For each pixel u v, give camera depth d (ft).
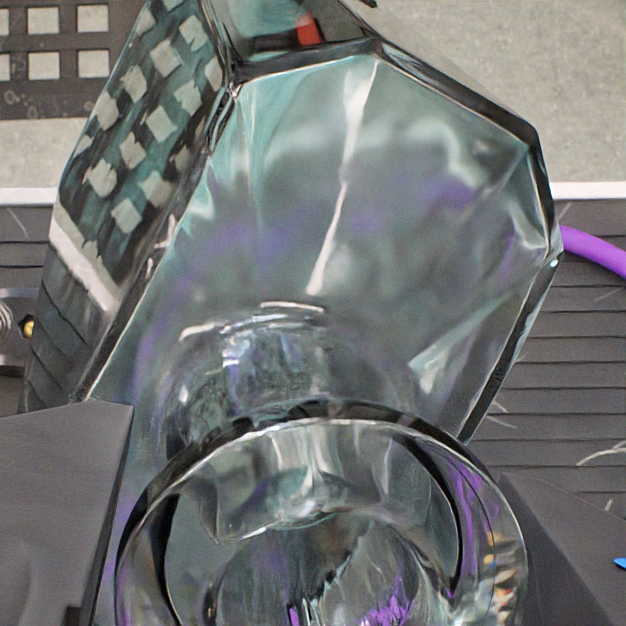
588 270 1.138
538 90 3.855
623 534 0.379
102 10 3.931
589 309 1.129
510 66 3.869
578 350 1.124
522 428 1.114
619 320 1.130
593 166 3.813
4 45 3.900
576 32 3.880
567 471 1.110
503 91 3.857
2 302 1.089
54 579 0.265
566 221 1.145
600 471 1.110
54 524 0.296
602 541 0.368
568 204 1.148
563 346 1.128
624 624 0.304
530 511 0.385
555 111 3.843
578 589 0.332
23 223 1.158
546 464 1.109
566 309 1.130
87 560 0.279
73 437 0.368
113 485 0.332
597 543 0.365
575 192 1.144
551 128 3.835
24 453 0.344
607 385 1.118
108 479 0.336
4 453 0.341
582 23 3.884
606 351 1.123
